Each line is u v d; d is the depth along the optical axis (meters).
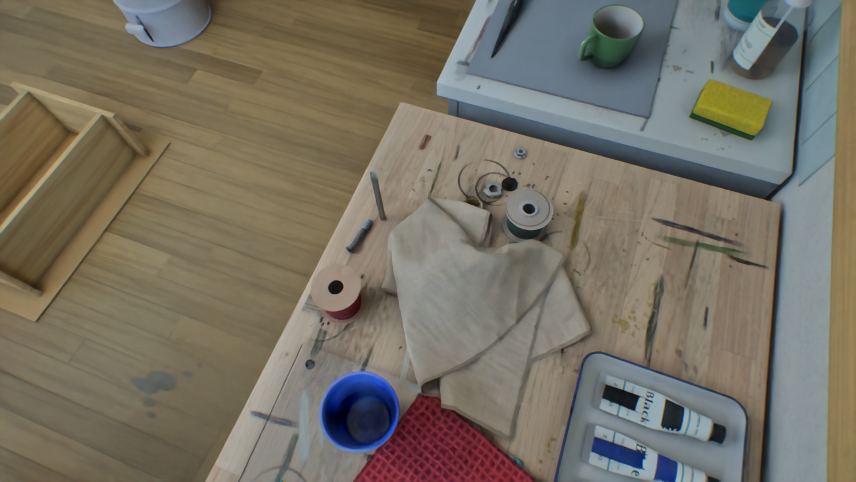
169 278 1.669
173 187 1.831
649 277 0.702
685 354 0.653
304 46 2.134
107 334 1.589
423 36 2.138
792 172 0.770
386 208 0.766
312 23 2.195
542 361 0.655
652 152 0.810
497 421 0.616
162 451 1.429
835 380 0.205
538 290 0.688
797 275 0.666
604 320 0.677
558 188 0.772
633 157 0.834
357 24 2.184
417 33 2.148
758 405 0.623
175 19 2.075
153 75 2.084
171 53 2.138
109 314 1.619
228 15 2.233
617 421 0.617
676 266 0.708
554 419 0.622
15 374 1.542
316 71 2.067
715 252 0.716
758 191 0.801
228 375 1.519
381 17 2.198
